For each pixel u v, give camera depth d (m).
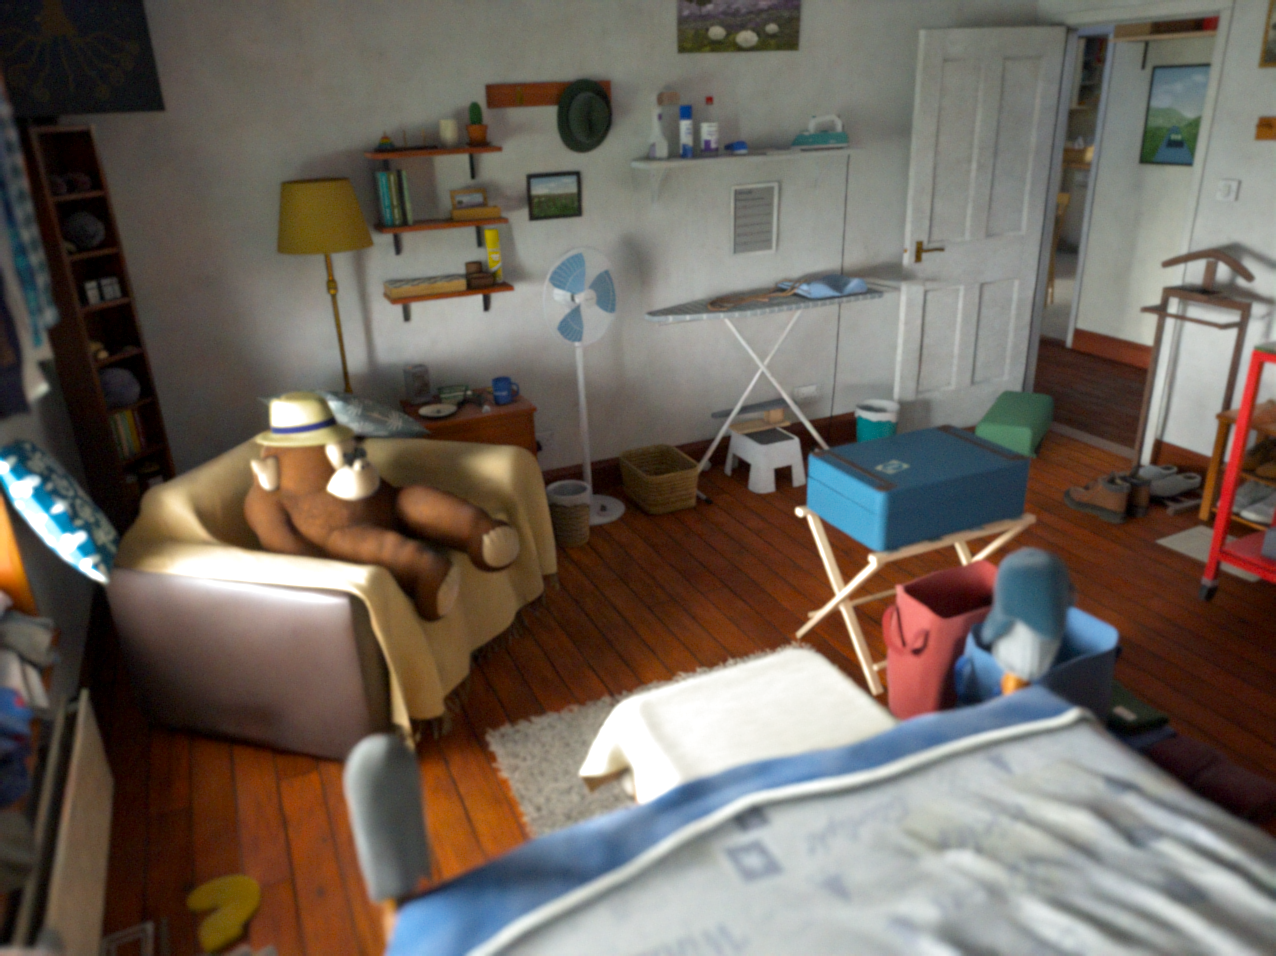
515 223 4.058
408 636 2.664
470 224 3.772
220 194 3.567
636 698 2.251
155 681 2.809
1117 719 2.697
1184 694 2.971
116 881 2.407
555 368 4.353
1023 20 4.774
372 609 2.516
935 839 1.692
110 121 3.354
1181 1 4.100
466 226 3.768
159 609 2.688
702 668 3.128
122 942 2.227
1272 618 3.358
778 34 4.244
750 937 1.502
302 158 3.640
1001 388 5.269
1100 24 4.533
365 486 2.903
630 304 4.402
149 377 3.445
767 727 2.145
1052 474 4.626
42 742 2.370
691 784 1.824
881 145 4.674
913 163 4.589
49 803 2.137
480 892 1.586
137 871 2.436
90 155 3.169
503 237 4.057
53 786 2.199
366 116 3.684
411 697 2.713
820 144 4.354
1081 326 6.627
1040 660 2.085
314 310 3.840
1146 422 4.449
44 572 2.826
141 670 2.813
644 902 1.576
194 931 2.256
